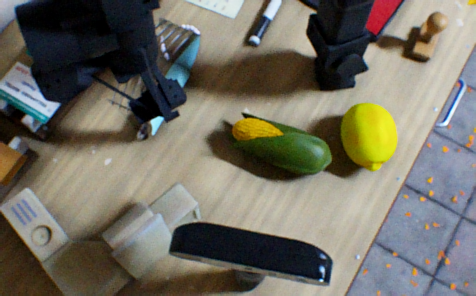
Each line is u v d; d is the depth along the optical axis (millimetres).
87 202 735
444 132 1617
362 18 639
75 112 786
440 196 1539
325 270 488
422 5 876
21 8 462
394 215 1514
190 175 754
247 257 488
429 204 1529
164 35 746
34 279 694
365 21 649
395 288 1437
